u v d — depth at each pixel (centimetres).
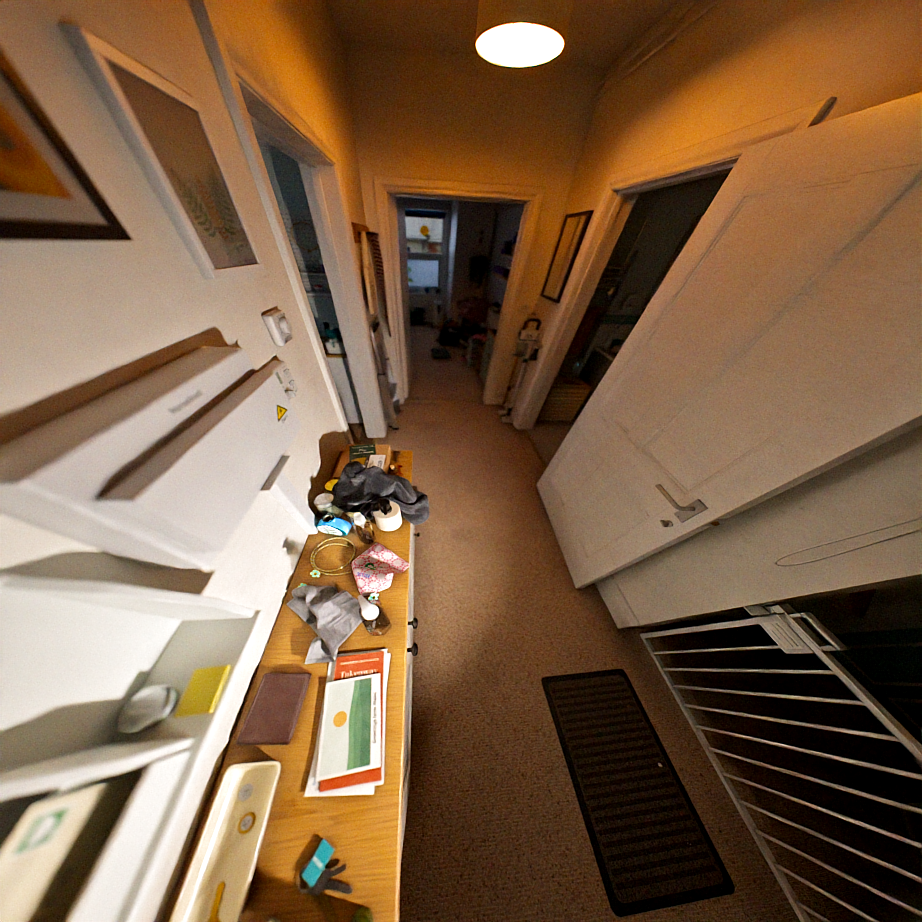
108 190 31.7
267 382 45.6
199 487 31.4
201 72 45.6
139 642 33.3
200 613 35.4
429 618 135.6
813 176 60.2
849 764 183.0
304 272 201.7
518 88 144.4
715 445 79.8
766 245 69.4
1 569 23.3
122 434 26.6
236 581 52.6
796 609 198.5
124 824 22.8
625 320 248.1
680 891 79.9
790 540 72.9
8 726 22.8
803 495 70.3
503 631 132.3
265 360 63.3
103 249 31.1
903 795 169.4
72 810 22.4
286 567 71.8
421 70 138.5
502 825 88.0
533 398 247.1
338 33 125.6
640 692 116.1
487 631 132.0
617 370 123.0
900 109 49.0
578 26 115.5
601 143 146.1
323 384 100.7
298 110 78.2
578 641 130.2
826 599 157.0
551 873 81.6
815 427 58.1
